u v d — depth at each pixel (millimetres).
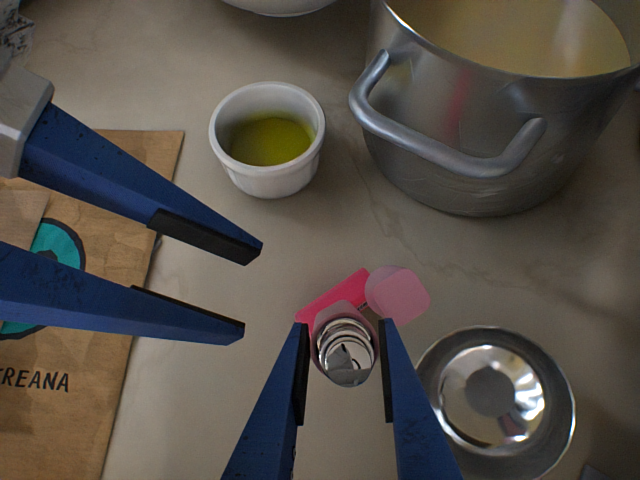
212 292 287
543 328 274
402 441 111
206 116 350
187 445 249
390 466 243
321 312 187
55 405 255
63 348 268
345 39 384
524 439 238
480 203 289
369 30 266
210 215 142
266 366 267
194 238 144
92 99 359
